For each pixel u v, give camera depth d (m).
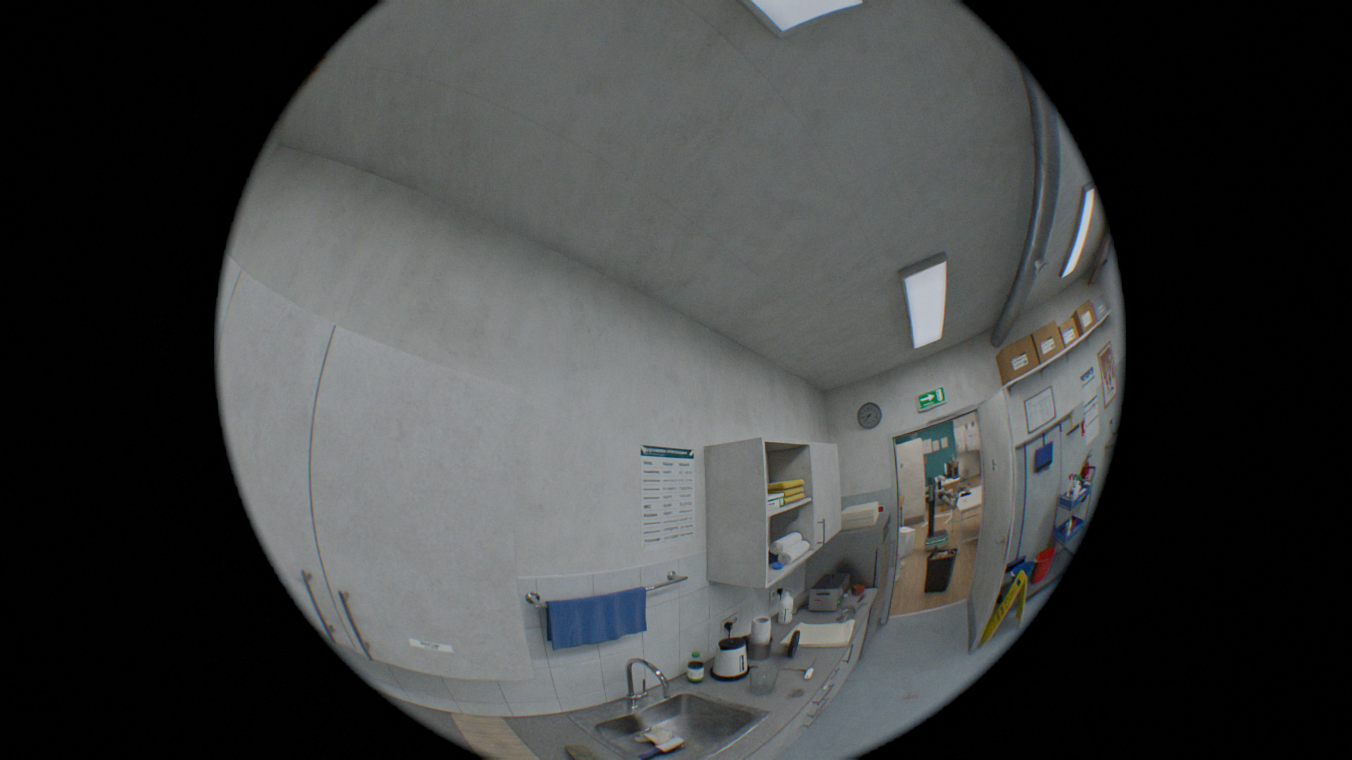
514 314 0.895
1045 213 0.303
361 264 0.509
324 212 0.365
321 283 0.383
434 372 0.409
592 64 0.456
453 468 0.381
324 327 0.244
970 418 5.530
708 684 0.617
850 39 0.306
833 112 0.542
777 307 1.479
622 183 0.826
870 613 1.121
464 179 0.706
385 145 0.451
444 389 0.415
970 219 0.724
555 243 1.047
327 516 0.150
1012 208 0.536
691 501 1.171
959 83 0.235
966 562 1.502
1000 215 0.615
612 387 1.094
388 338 0.561
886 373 2.448
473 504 0.382
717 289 1.347
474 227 0.848
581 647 0.579
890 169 0.666
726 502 1.154
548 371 0.928
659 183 0.832
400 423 0.335
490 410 0.469
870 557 1.380
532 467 0.780
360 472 0.245
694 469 1.249
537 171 0.746
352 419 0.263
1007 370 1.269
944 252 0.944
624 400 1.113
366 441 0.274
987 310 1.347
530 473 0.768
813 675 0.519
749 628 1.101
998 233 0.712
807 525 1.323
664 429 1.206
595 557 0.793
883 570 1.376
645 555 0.921
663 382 1.290
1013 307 0.990
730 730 0.309
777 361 2.137
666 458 1.160
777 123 0.614
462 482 0.384
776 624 1.139
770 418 1.880
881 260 1.089
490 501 0.407
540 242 1.034
